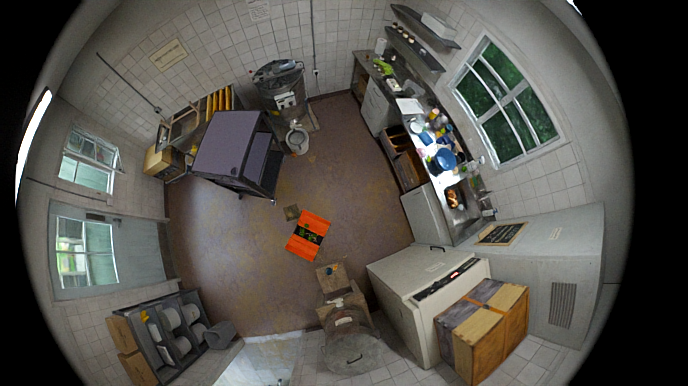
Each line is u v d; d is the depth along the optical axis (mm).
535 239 509
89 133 663
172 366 767
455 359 473
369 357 799
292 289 1938
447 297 748
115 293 704
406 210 2021
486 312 492
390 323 1395
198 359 1082
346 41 1613
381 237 2093
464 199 1468
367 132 2444
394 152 1976
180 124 1751
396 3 1100
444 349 593
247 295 1900
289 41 1429
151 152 1678
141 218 1550
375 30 1494
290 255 2042
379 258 2030
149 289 1229
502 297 496
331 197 2215
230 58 1347
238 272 1973
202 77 1386
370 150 2373
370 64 1700
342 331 931
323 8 1118
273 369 1598
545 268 339
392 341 1101
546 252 359
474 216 1358
